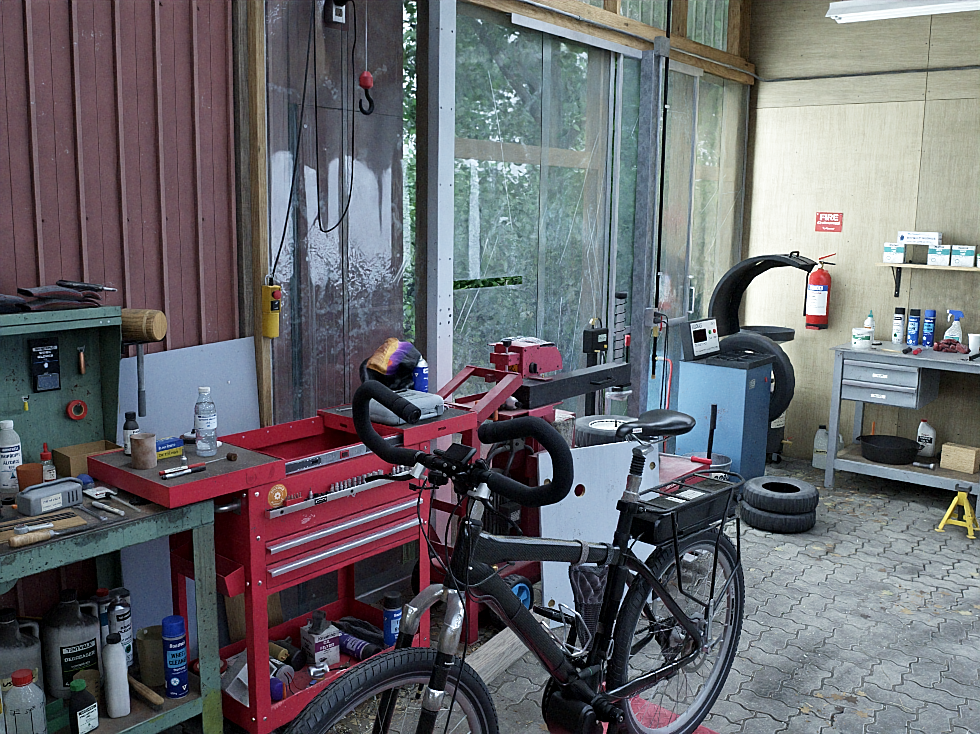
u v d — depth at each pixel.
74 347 2.775
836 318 6.114
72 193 2.765
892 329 5.890
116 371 2.787
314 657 3.120
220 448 2.784
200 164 3.102
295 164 3.213
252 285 3.287
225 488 2.514
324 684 2.910
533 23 4.267
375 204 3.732
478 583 1.859
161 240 3.010
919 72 5.590
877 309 5.935
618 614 2.344
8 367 2.625
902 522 5.074
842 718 3.063
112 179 2.861
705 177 6.020
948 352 5.453
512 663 3.419
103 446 2.868
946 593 4.101
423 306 4.094
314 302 3.543
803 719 3.059
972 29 5.369
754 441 5.542
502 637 3.448
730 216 6.413
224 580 2.595
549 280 7.174
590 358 4.705
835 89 5.930
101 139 2.816
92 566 2.962
